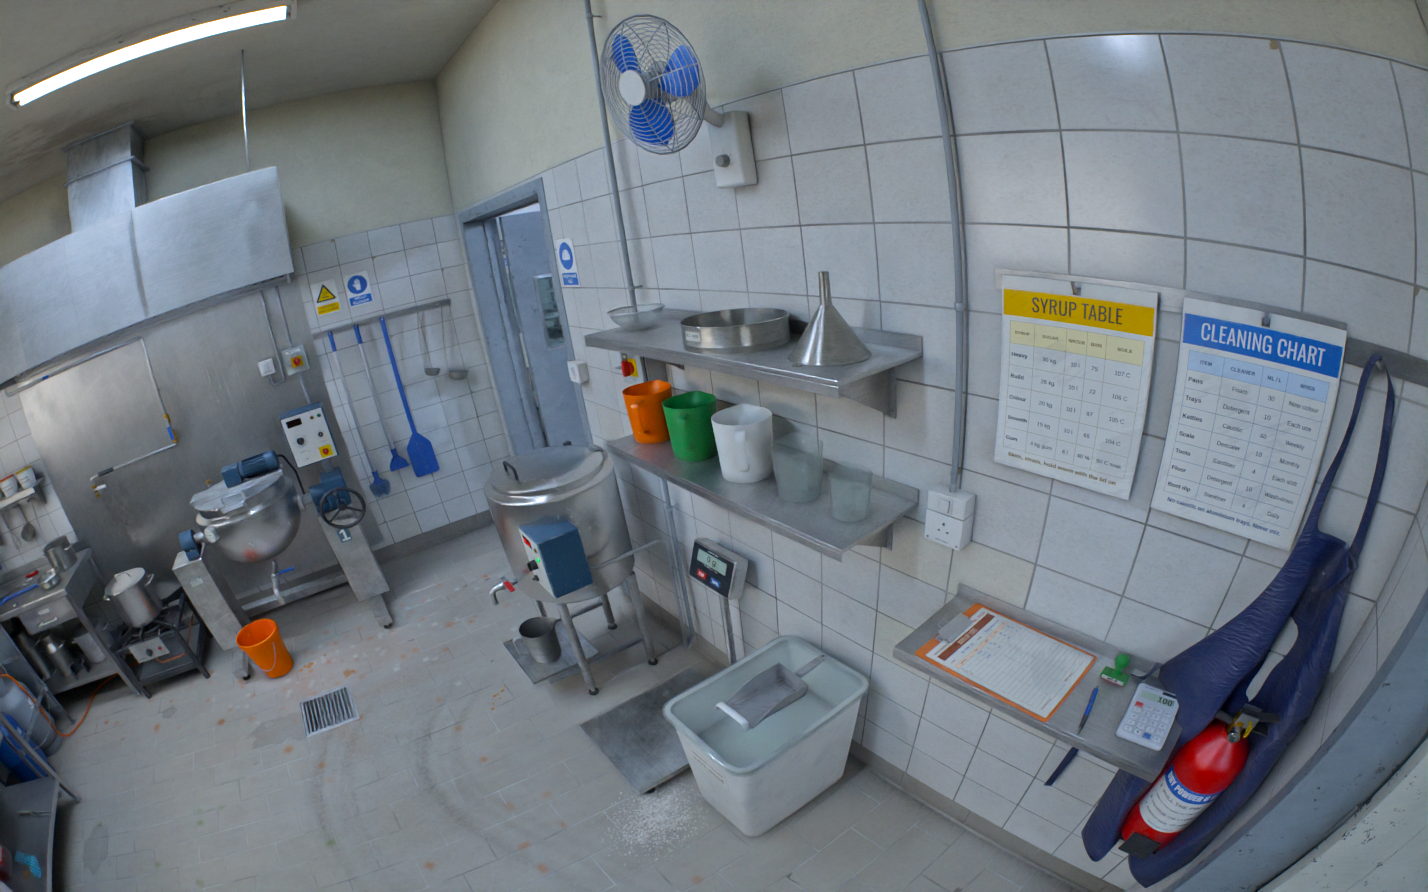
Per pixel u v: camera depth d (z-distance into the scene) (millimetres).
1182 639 767
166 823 1319
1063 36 591
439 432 3509
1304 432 509
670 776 1771
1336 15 196
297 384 2897
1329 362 449
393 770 1857
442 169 3036
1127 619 867
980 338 975
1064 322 809
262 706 2155
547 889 1367
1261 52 349
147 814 1325
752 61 1108
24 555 1867
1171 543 765
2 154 957
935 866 1287
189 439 2552
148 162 1945
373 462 3296
